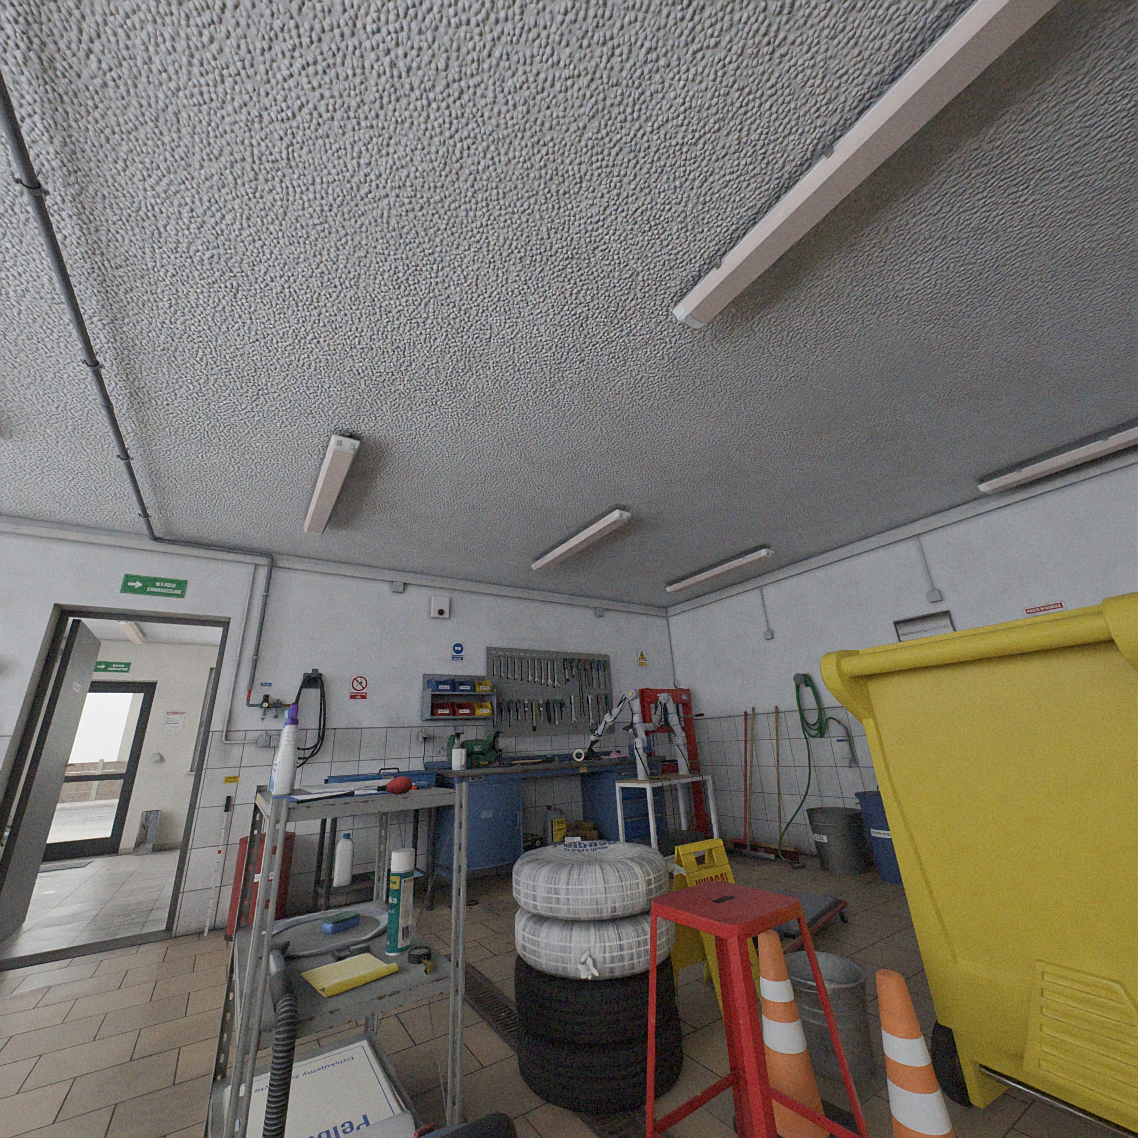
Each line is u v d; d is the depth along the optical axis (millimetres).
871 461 3104
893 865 3469
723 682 5419
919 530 3965
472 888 3837
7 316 1829
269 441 2622
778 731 4785
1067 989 1211
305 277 1735
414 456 2818
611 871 1640
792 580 4894
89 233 1558
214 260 1661
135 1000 2276
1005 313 2032
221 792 3404
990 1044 1332
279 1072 929
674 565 4790
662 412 2543
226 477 2936
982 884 1396
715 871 2152
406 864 1376
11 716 2988
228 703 3568
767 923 1079
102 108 1264
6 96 1181
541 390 2343
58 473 2815
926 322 2058
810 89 1294
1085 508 3204
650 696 5237
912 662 1506
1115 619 1115
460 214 1555
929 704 1558
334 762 3822
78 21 1115
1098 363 2344
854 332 2091
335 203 1507
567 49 1198
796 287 1867
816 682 4540
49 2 1085
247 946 1413
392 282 1769
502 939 2787
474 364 2165
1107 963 1173
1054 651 1311
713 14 1152
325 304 1843
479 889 3800
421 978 1161
